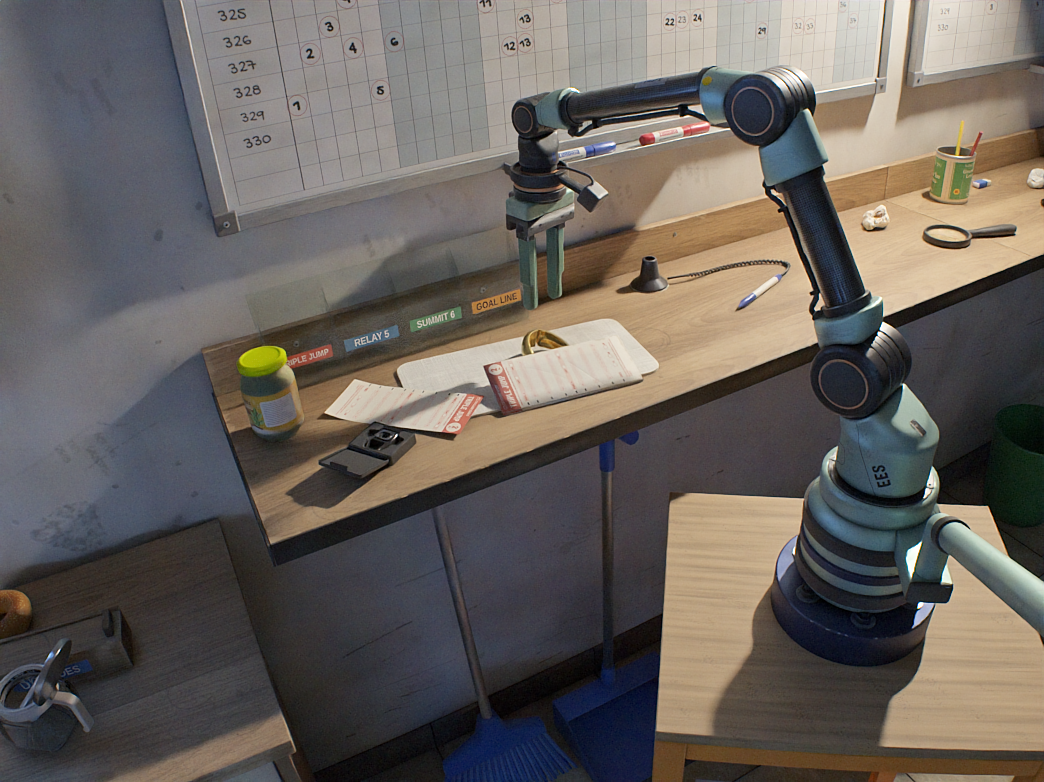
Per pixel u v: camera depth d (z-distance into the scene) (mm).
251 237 1037
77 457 1053
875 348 711
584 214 1264
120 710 889
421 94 1040
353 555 1356
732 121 704
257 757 840
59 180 894
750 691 794
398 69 1010
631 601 1787
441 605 1509
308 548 855
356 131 1022
